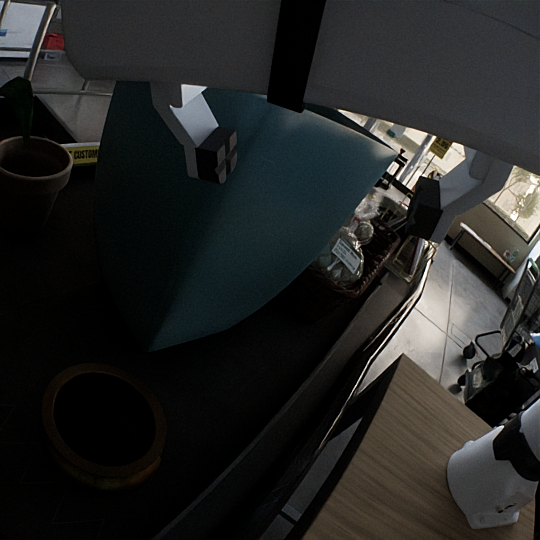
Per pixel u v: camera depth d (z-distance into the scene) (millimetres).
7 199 312
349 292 454
